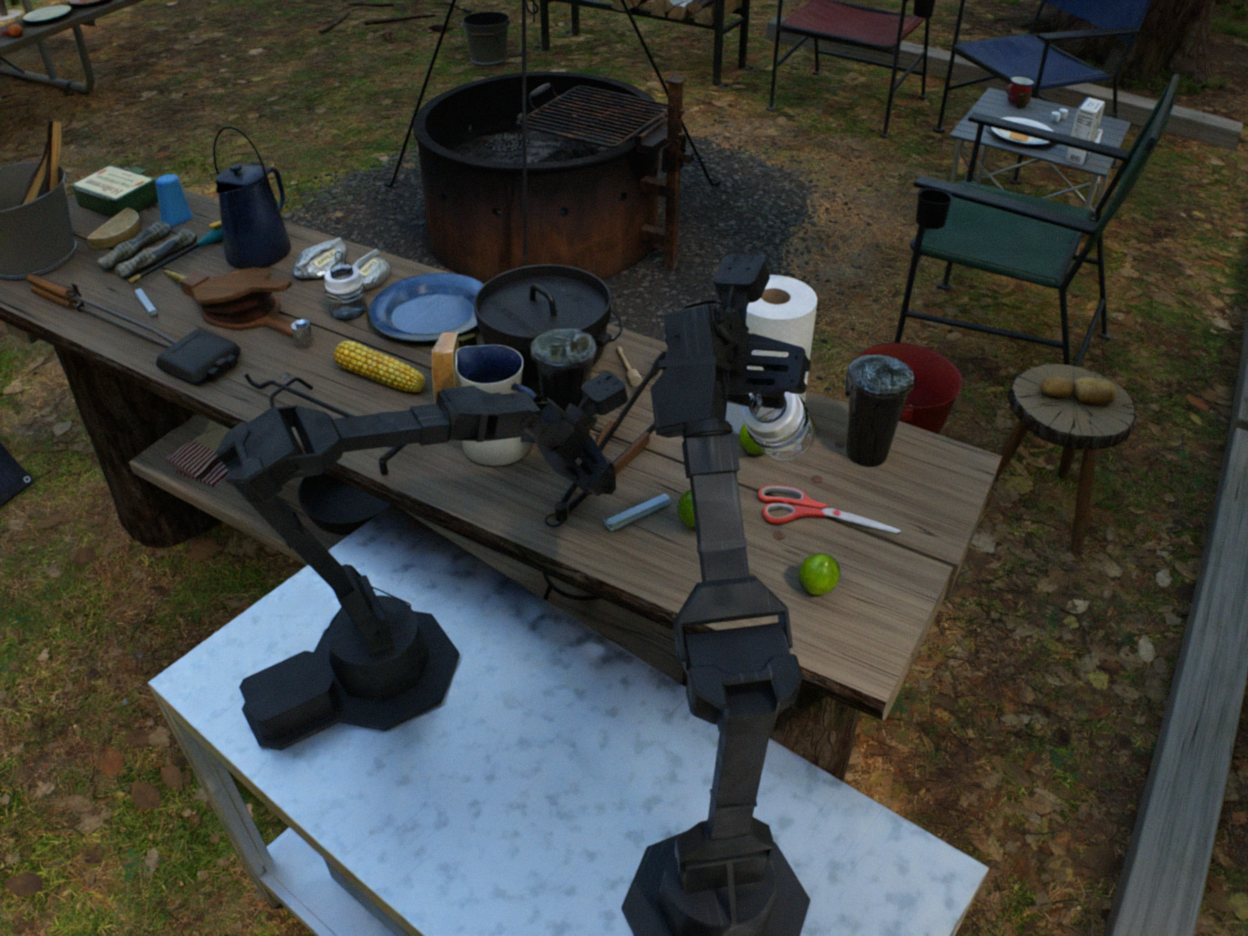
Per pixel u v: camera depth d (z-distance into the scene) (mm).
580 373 1585
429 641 1483
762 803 1301
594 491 1351
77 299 1929
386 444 1211
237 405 1733
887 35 4326
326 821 1269
